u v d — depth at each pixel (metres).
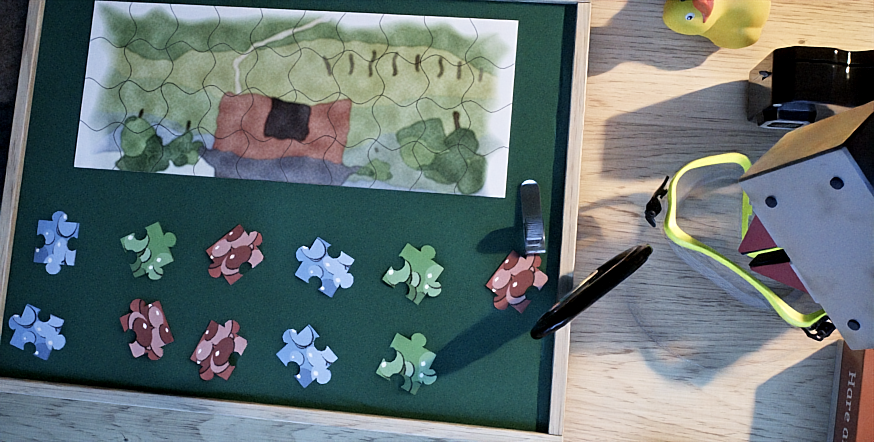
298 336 0.689
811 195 0.404
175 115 0.719
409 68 0.703
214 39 0.723
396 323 0.683
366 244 0.693
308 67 0.712
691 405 0.694
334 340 0.687
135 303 0.705
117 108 0.726
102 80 0.730
